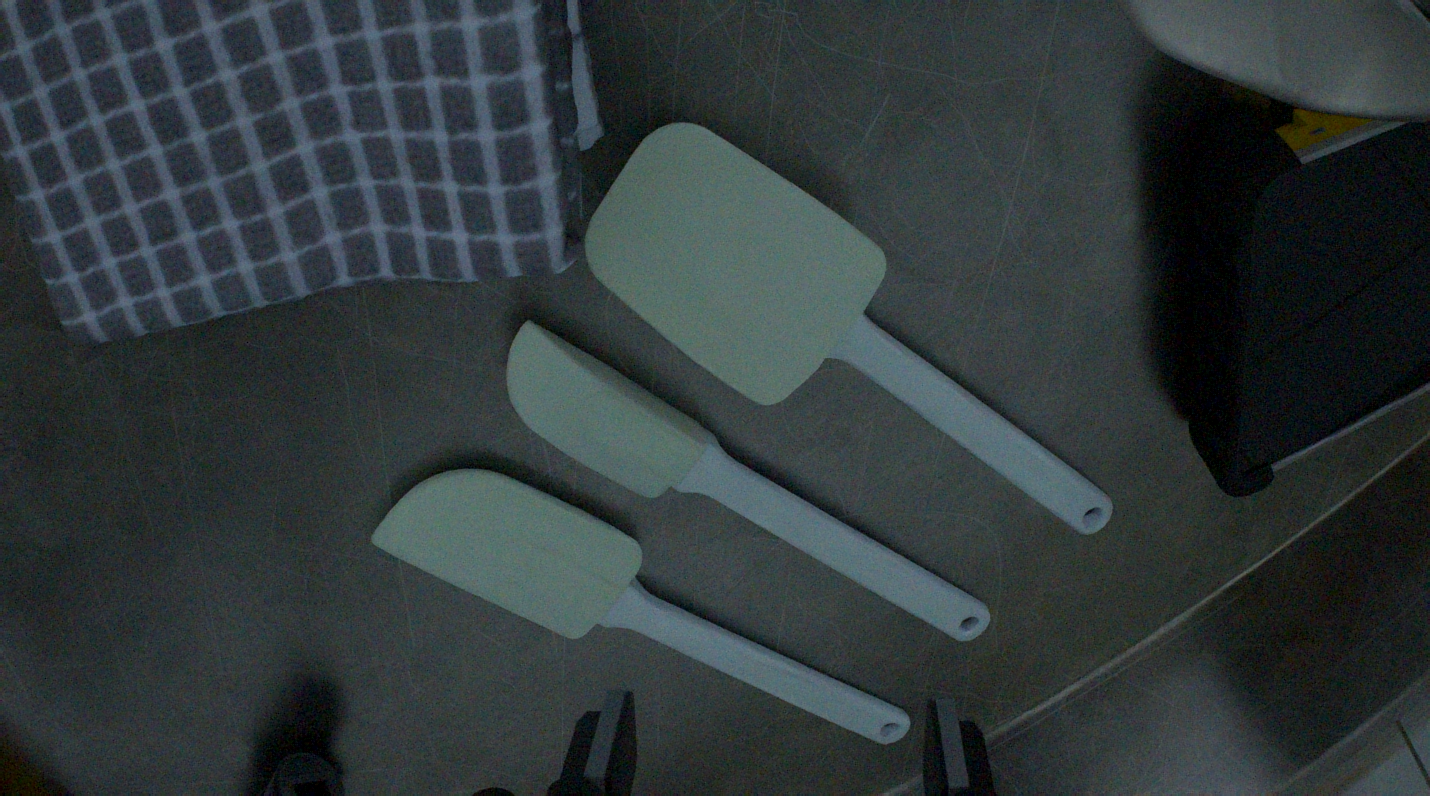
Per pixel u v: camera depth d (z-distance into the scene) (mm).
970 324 379
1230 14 191
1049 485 421
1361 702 427
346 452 356
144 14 203
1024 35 323
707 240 326
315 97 229
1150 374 411
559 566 389
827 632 452
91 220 230
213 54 214
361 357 338
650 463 367
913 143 336
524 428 366
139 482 345
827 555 414
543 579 391
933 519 429
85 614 371
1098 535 456
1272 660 464
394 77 225
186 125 222
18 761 408
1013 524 440
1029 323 385
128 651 385
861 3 308
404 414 353
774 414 384
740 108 319
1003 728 518
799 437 392
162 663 392
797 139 328
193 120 222
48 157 216
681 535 406
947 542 438
